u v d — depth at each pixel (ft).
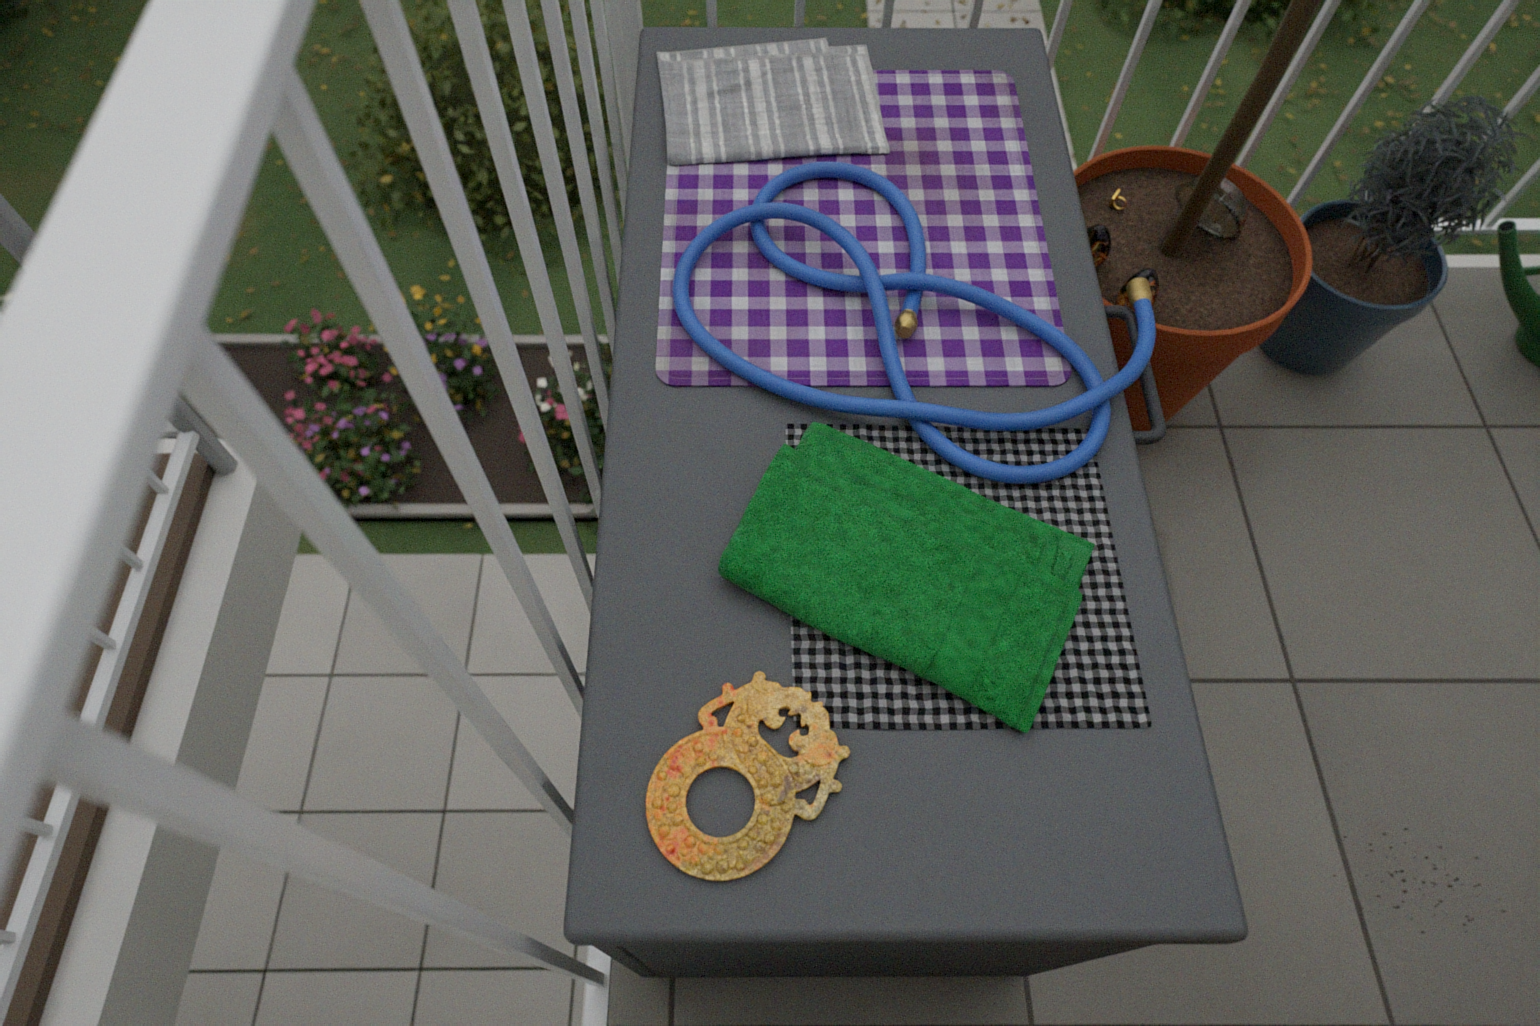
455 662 1.628
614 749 2.238
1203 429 4.790
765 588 2.366
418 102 1.474
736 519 2.534
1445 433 4.787
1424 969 3.625
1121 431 2.676
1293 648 4.235
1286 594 4.360
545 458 2.368
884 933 2.055
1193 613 4.312
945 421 2.597
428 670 1.582
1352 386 4.923
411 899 1.419
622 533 2.511
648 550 2.488
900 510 2.483
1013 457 2.628
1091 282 2.938
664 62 3.387
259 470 1.031
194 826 0.883
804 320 2.849
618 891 2.089
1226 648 4.233
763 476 2.509
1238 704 4.111
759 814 2.149
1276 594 4.360
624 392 2.729
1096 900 2.088
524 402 2.161
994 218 3.054
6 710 0.598
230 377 0.925
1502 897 3.749
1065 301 2.901
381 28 1.368
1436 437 4.776
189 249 0.785
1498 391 4.913
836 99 3.299
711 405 2.709
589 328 3.049
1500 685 4.161
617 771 2.214
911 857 2.127
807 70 3.370
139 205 0.804
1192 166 4.373
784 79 3.347
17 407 0.706
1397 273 4.590
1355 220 4.756
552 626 2.426
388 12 1.347
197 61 0.893
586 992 3.269
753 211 2.937
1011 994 3.571
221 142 0.842
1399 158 4.258
